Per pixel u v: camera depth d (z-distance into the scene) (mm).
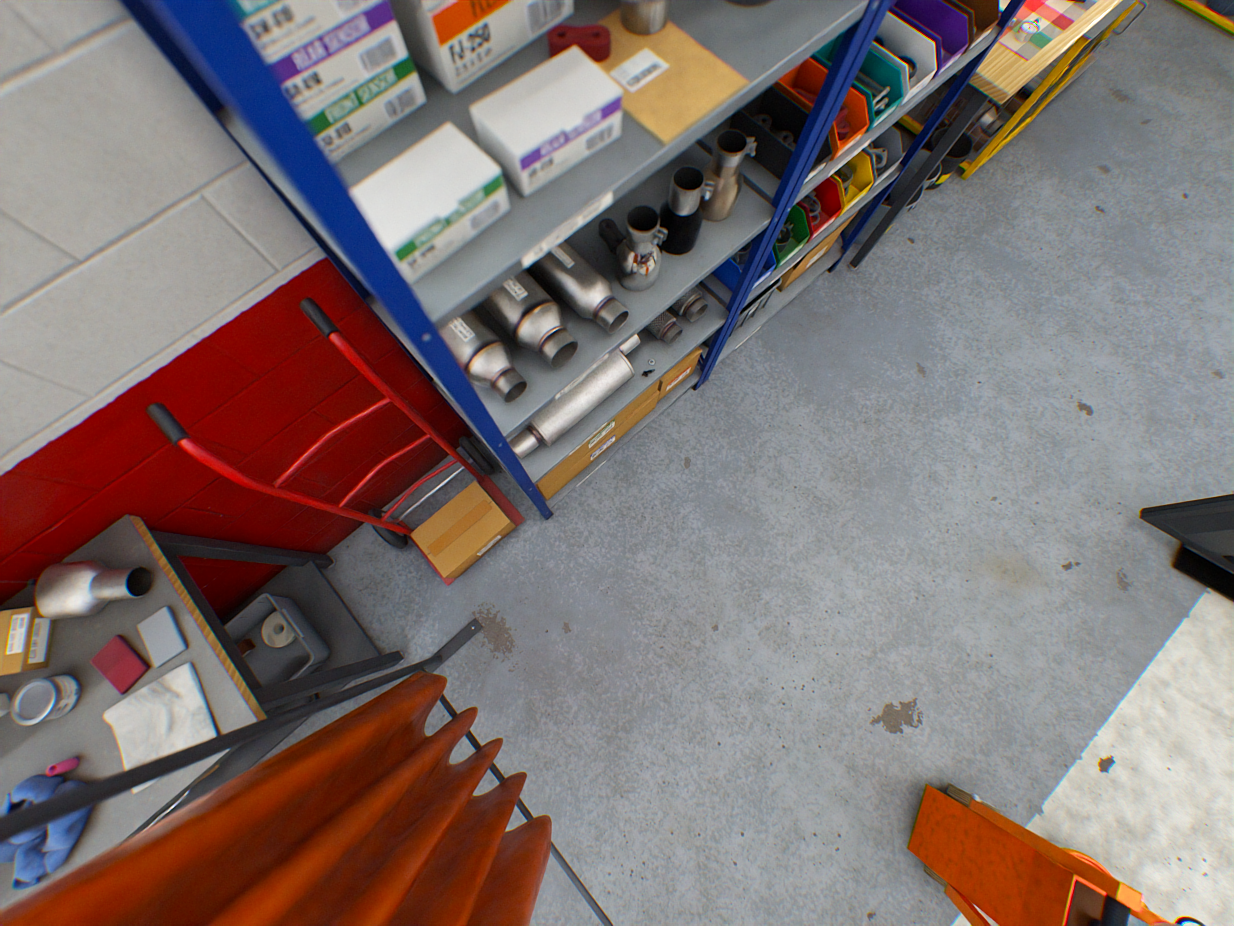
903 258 2358
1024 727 1801
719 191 1102
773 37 727
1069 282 2315
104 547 1111
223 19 277
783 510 2028
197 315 905
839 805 1738
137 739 993
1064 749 1781
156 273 807
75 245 707
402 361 1416
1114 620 1901
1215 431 2108
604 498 2047
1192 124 2570
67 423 888
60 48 565
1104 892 931
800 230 1656
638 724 1813
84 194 673
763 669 1862
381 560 1984
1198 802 1732
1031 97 2083
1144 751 1777
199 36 275
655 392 1874
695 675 1858
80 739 1004
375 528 1822
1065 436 2107
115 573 1031
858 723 1809
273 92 318
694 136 697
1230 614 1904
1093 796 1740
